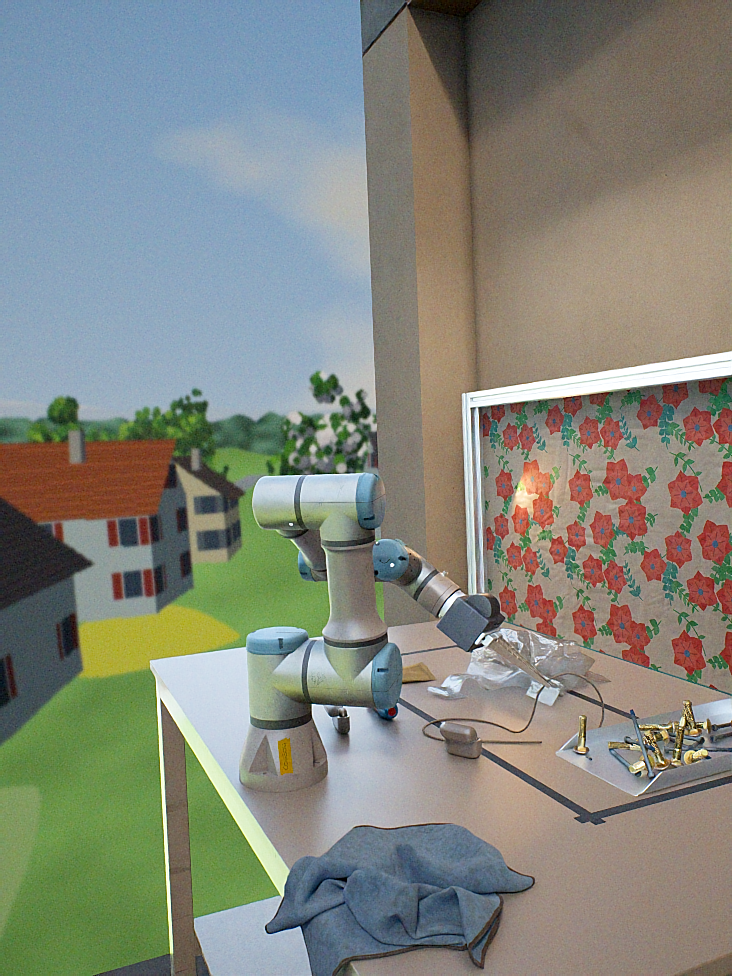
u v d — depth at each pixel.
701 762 1.080
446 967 0.711
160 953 11.220
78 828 11.221
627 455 1.629
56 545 11.798
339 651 1.067
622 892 0.818
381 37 2.291
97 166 11.603
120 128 11.611
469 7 2.163
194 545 13.040
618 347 1.730
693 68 1.504
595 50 1.745
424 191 2.178
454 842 0.886
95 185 11.670
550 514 1.877
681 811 0.989
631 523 1.629
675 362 1.446
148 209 12.180
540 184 1.947
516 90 2.015
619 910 0.787
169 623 12.683
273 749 1.100
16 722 11.063
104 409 12.229
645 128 1.623
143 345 12.526
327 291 13.833
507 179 2.072
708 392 1.430
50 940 10.509
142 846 11.603
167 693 1.617
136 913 11.249
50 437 11.778
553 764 1.149
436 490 2.217
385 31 2.266
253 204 12.977
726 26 1.432
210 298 12.965
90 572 12.060
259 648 1.107
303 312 13.754
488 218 2.162
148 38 11.436
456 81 2.210
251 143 12.648
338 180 13.428
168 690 1.603
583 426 1.750
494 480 2.090
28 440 11.565
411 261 2.198
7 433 11.363
